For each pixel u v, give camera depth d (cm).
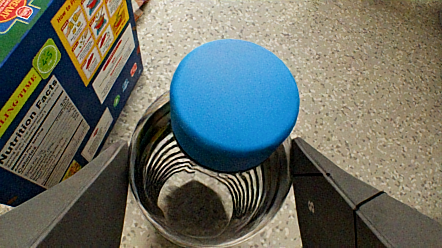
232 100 5.9
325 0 32.4
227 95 6.0
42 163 15.4
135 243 20.8
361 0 33.2
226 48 6.4
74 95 16.1
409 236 5.5
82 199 7.0
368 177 25.2
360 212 6.3
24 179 14.3
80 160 19.8
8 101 11.5
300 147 9.8
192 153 6.3
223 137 5.6
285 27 30.1
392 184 25.3
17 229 5.7
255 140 5.7
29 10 11.5
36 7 11.6
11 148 12.6
